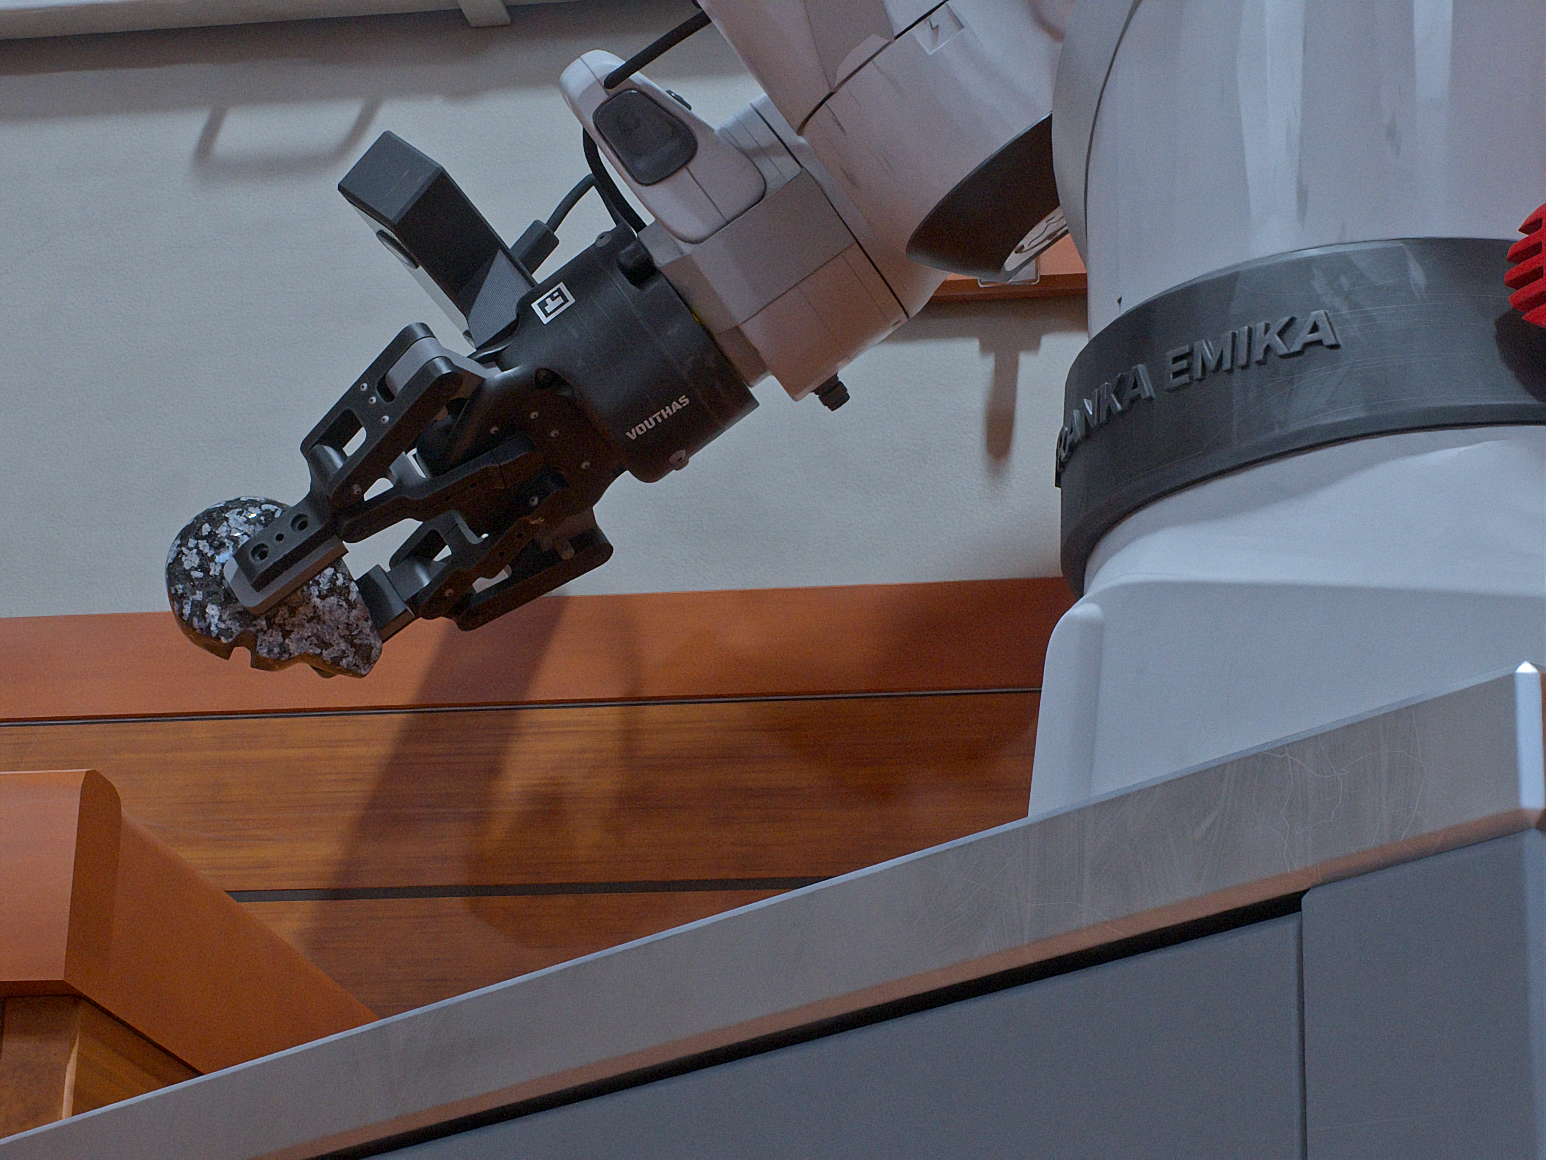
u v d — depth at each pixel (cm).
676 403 121.4
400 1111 49.0
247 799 135.3
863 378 136.5
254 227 143.2
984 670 131.8
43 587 139.7
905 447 135.3
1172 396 60.4
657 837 132.0
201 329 142.1
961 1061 40.4
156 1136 54.2
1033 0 111.4
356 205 124.0
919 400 135.8
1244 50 62.0
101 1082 83.3
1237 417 59.3
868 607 133.4
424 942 132.3
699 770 132.6
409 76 144.2
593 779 133.2
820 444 136.0
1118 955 39.5
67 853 82.0
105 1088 83.6
